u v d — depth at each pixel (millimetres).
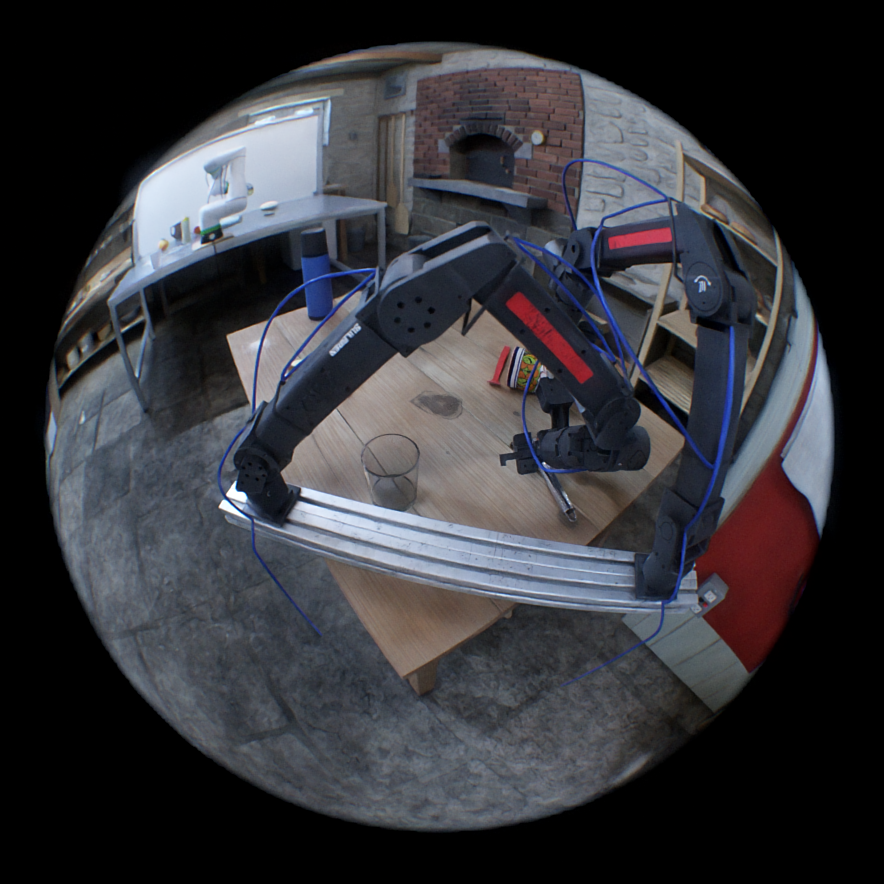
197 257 1540
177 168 1593
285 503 490
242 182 1475
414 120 2647
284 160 2318
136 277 1410
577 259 463
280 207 2328
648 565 405
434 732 841
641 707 827
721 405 277
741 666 575
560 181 1941
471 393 762
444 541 472
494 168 2453
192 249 1576
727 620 654
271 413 365
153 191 1568
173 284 3003
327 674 964
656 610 411
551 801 561
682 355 1845
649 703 833
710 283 240
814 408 299
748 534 581
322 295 936
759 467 564
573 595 415
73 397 1987
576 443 442
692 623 806
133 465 1512
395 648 402
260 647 995
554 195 2049
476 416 712
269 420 368
